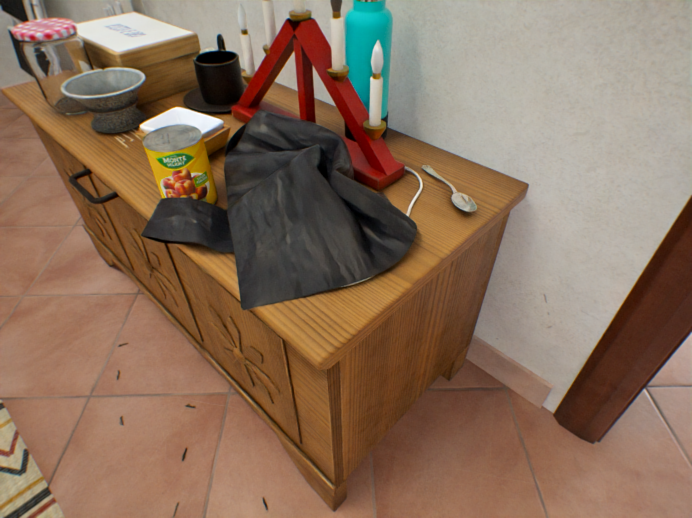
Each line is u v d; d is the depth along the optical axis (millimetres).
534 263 768
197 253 561
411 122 807
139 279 1061
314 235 530
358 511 789
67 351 1055
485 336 955
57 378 1001
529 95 631
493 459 854
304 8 628
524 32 595
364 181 669
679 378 982
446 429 899
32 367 1023
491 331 933
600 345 746
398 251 540
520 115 655
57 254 1316
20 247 1342
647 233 611
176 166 570
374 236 559
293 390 617
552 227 709
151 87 898
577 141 616
